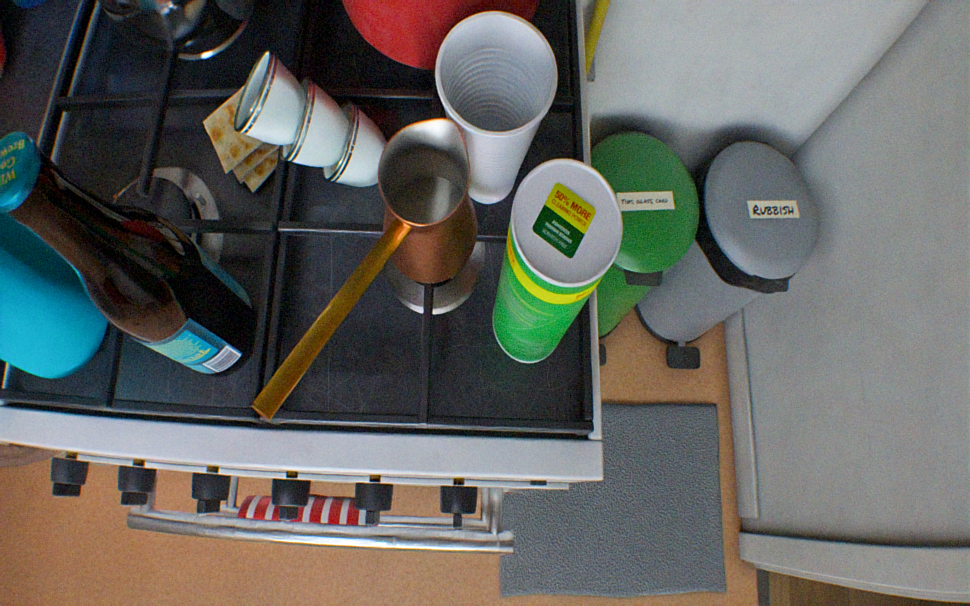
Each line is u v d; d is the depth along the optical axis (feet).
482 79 1.439
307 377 1.458
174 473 4.192
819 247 3.285
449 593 4.019
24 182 0.679
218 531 1.820
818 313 3.288
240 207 1.580
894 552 2.440
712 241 3.166
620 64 2.927
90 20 1.735
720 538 4.122
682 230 3.052
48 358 1.262
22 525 4.033
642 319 4.503
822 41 2.621
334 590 4.007
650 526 4.142
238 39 1.734
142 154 1.623
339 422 1.322
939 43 2.190
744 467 4.120
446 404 1.446
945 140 2.209
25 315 1.135
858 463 2.842
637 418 4.351
